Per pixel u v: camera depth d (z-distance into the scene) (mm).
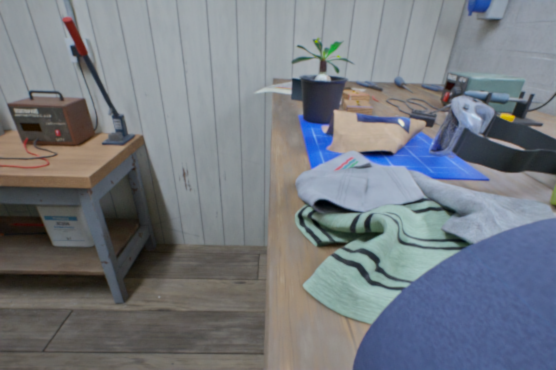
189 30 1273
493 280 82
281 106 815
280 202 356
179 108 1433
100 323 1329
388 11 1248
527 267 80
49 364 1162
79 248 1462
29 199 1152
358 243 264
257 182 1633
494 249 88
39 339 1252
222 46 1305
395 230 252
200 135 1499
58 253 1425
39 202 1159
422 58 1338
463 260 91
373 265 223
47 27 1261
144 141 1511
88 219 1189
